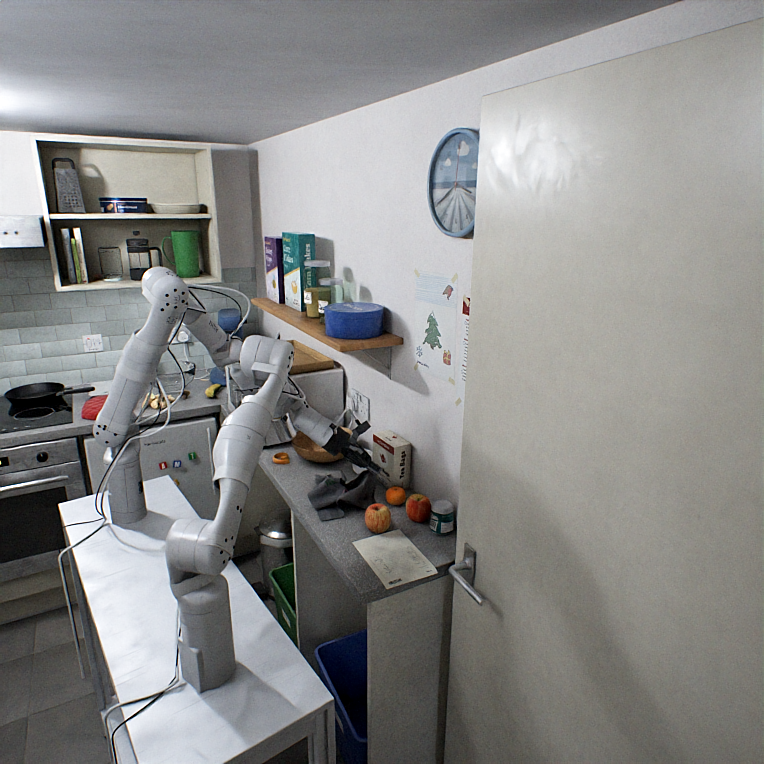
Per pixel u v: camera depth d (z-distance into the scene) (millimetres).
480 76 1236
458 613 1350
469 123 1292
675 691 804
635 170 750
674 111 690
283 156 2417
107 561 1395
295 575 1905
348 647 1992
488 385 1116
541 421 987
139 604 1246
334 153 1958
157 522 1566
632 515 832
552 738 1080
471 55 1131
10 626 2428
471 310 1135
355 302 1819
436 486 1658
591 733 977
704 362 698
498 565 1168
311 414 1485
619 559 866
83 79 1377
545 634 1056
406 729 1525
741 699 713
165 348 1437
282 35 1006
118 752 1718
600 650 930
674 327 728
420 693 1511
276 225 2633
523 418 1031
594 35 966
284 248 2173
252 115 1909
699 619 752
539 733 1116
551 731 1079
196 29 976
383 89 1467
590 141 811
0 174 2411
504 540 1137
